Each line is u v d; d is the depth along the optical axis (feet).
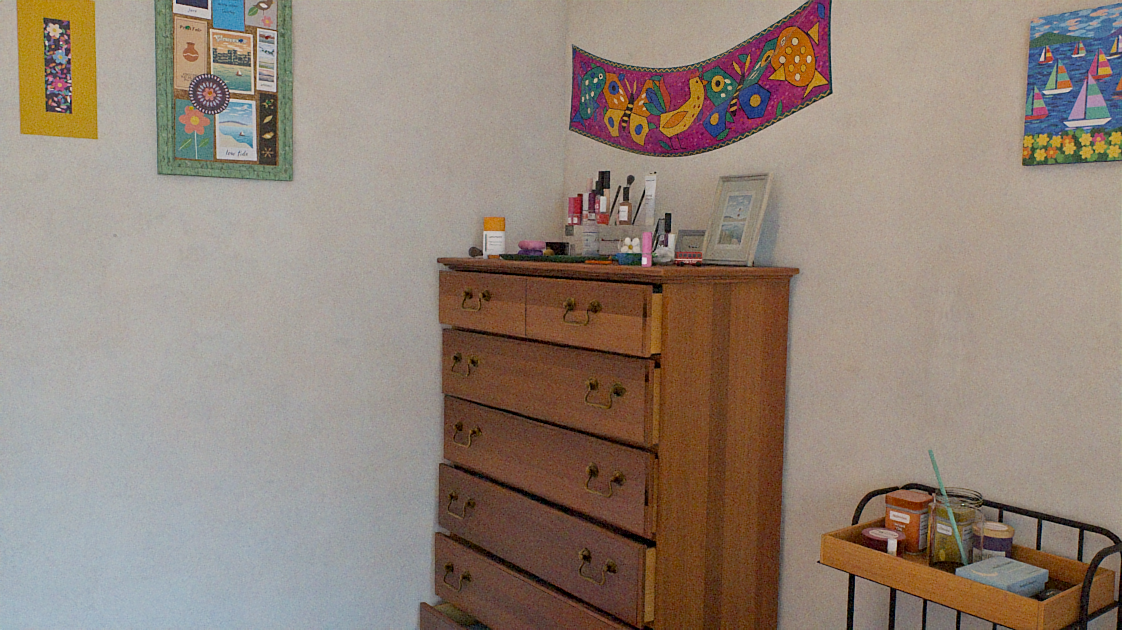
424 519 9.135
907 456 6.755
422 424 9.043
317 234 8.253
